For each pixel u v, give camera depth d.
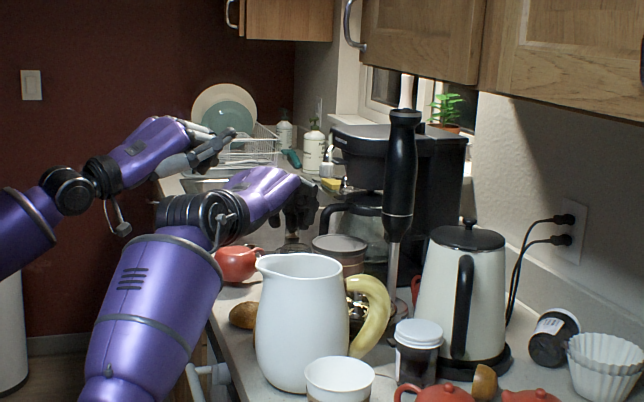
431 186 1.434
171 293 0.876
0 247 1.244
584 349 1.121
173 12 2.774
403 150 1.210
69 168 1.370
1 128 2.697
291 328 0.992
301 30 2.457
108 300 0.885
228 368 1.180
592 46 0.743
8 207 1.259
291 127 2.791
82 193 1.339
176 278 0.888
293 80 3.000
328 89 2.574
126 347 0.831
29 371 2.847
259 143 2.866
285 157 2.704
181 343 0.871
